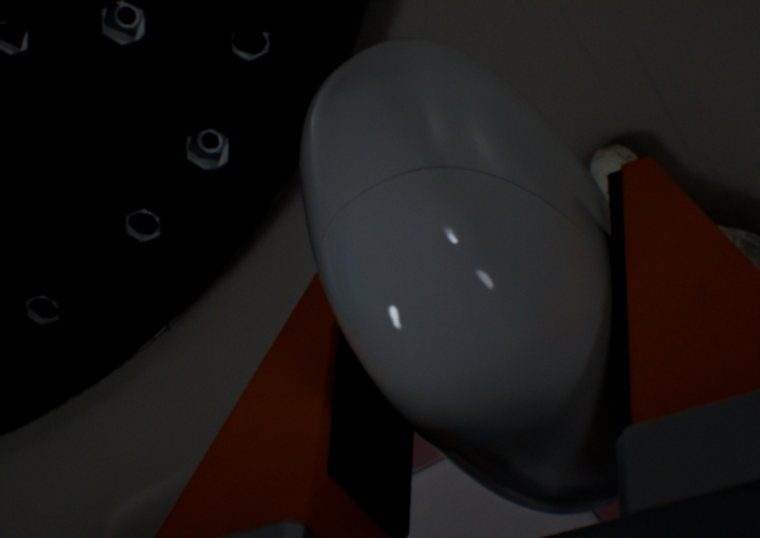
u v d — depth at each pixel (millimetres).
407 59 166
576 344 157
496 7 288
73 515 359
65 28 285
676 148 301
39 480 354
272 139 295
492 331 152
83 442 347
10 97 293
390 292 153
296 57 286
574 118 299
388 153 156
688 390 147
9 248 311
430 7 289
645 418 147
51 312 329
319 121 165
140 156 298
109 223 306
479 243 152
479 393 155
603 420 162
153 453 348
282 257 319
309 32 283
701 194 306
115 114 294
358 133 159
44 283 315
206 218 304
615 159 294
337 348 180
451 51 172
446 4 288
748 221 309
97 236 308
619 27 289
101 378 326
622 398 164
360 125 160
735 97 295
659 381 149
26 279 314
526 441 160
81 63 289
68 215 306
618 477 142
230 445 176
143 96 292
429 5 289
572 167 174
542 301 154
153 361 335
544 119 177
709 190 305
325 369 176
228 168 299
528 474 165
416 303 152
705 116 297
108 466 351
